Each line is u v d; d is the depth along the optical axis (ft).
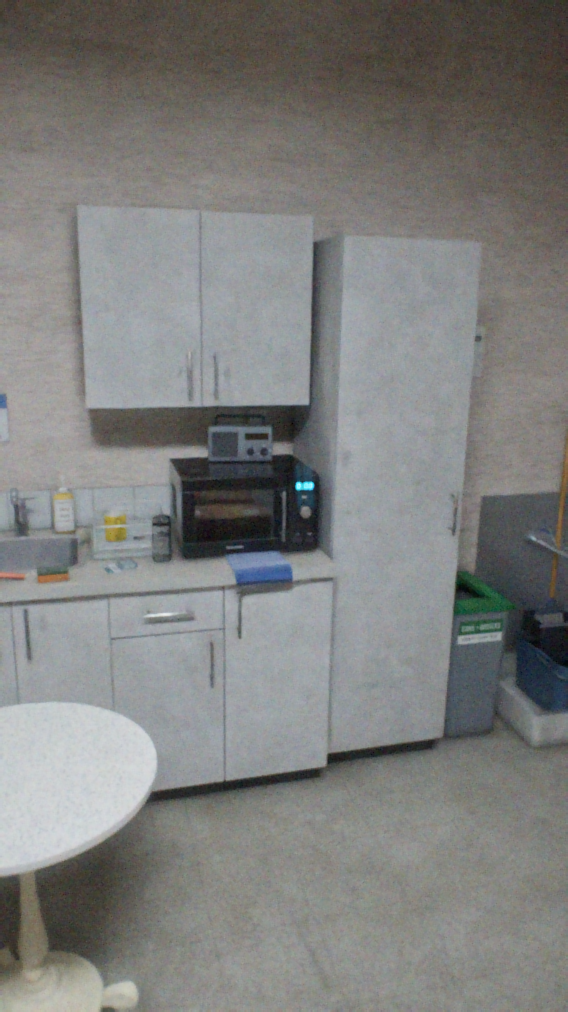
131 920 7.265
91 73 8.520
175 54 8.692
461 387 8.703
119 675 8.221
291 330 8.784
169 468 9.445
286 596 8.504
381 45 9.252
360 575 8.978
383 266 8.106
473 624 10.032
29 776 5.590
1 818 5.125
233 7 8.724
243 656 8.553
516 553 11.615
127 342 8.343
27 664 7.922
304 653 8.748
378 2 9.118
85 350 8.249
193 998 6.450
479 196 10.057
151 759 5.830
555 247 10.526
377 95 9.390
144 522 9.644
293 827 8.620
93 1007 6.148
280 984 6.601
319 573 8.422
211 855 8.154
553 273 10.617
